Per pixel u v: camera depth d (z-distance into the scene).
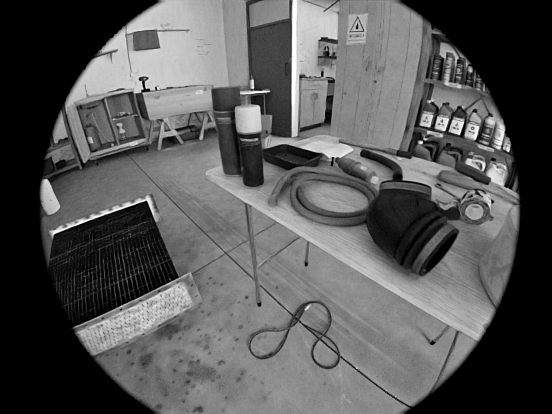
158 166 2.459
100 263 0.919
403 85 1.645
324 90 3.648
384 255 0.298
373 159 0.610
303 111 3.489
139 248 1.013
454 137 1.530
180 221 1.528
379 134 1.981
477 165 1.582
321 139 0.806
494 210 0.389
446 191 0.452
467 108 1.655
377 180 0.466
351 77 1.933
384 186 0.298
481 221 0.333
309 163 0.544
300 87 3.243
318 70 3.928
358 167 0.488
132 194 1.887
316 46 3.631
